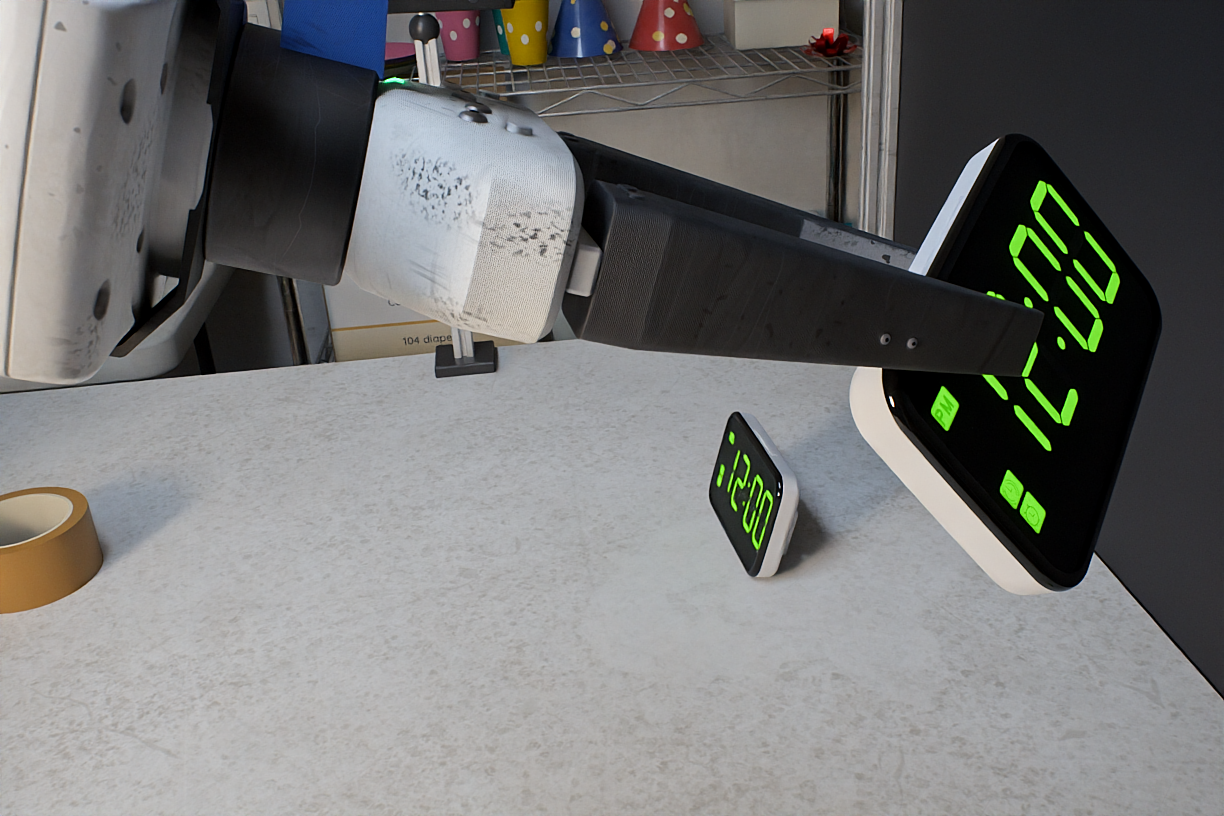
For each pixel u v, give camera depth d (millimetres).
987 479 296
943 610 796
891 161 1189
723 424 1063
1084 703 706
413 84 280
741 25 1752
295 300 1657
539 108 1977
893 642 768
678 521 918
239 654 797
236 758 705
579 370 1188
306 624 823
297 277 269
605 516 931
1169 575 751
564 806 655
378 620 823
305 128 245
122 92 187
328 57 254
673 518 922
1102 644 754
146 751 715
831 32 1650
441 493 979
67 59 176
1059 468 315
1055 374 327
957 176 1036
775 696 727
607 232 235
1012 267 331
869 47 1145
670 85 1983
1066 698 711
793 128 2035
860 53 1993
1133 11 726
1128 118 745
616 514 933
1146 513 772
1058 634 766
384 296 250
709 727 706
